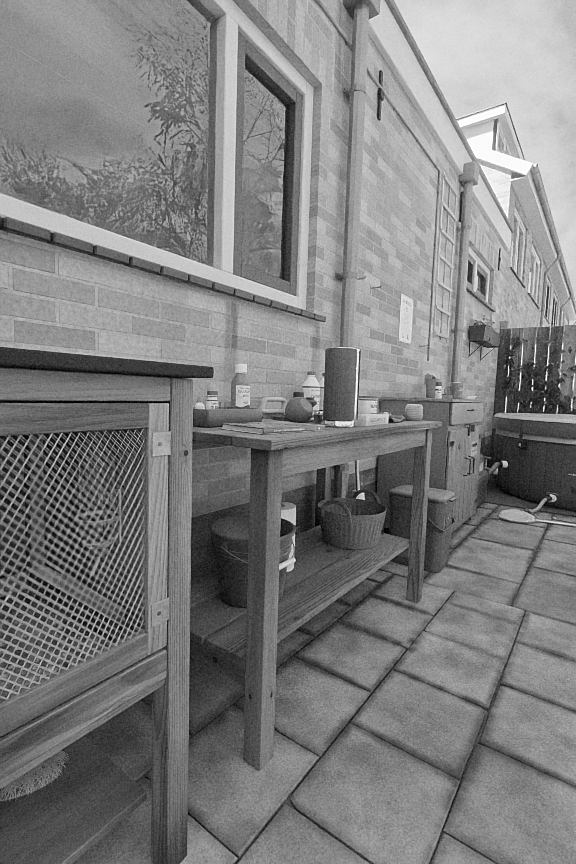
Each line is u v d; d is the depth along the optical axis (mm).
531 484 3791
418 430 1774
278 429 1068
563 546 2729
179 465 751
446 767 1066
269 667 1033
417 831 906
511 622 1772
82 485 964
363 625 1713
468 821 930
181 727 803
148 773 1022
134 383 667
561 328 5273
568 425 3490
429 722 1212
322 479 2168
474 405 2960
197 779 1010
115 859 833
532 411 5481
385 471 2807
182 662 792
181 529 766
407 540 1952
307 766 1055
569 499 3540
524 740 1158
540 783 1029
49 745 601
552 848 880
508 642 1626
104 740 1114
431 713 1246
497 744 1141
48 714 601
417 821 927
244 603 1284
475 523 3175
